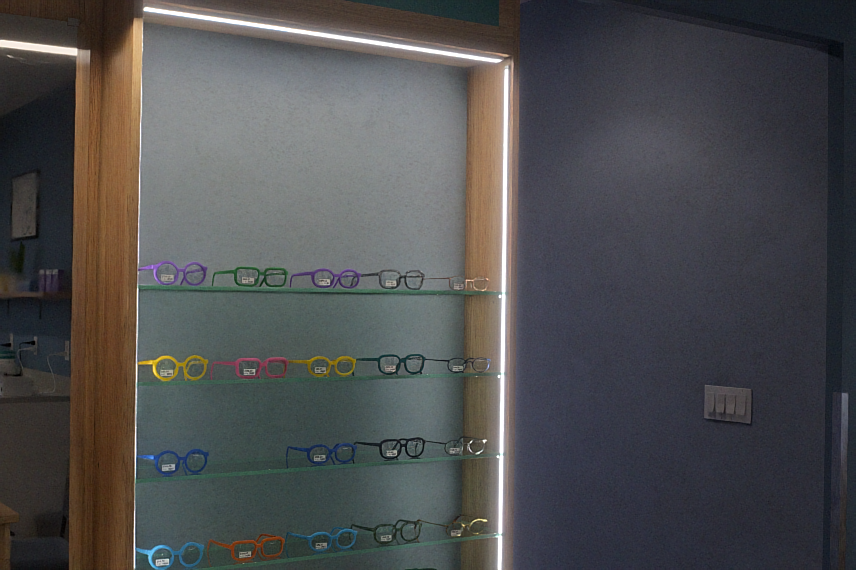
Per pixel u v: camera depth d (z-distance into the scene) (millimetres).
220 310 2472
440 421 2776
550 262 4807
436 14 2555
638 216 4386
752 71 3939
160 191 2400
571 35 4720
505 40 2658
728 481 3997
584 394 4620
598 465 4545
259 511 2520
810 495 3712
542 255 4851
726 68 4035
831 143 3669
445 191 2784
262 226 2525
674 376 4218
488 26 2632
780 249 3831
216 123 2467
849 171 3645
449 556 2789
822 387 3683
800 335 3758
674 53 4243
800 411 3752
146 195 2384
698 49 4145
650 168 4337
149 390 2387
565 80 4747
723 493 4015
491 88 2738
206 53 2454
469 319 2796
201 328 2449
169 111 2410
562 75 4763
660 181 4293
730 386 3998
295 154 2568
